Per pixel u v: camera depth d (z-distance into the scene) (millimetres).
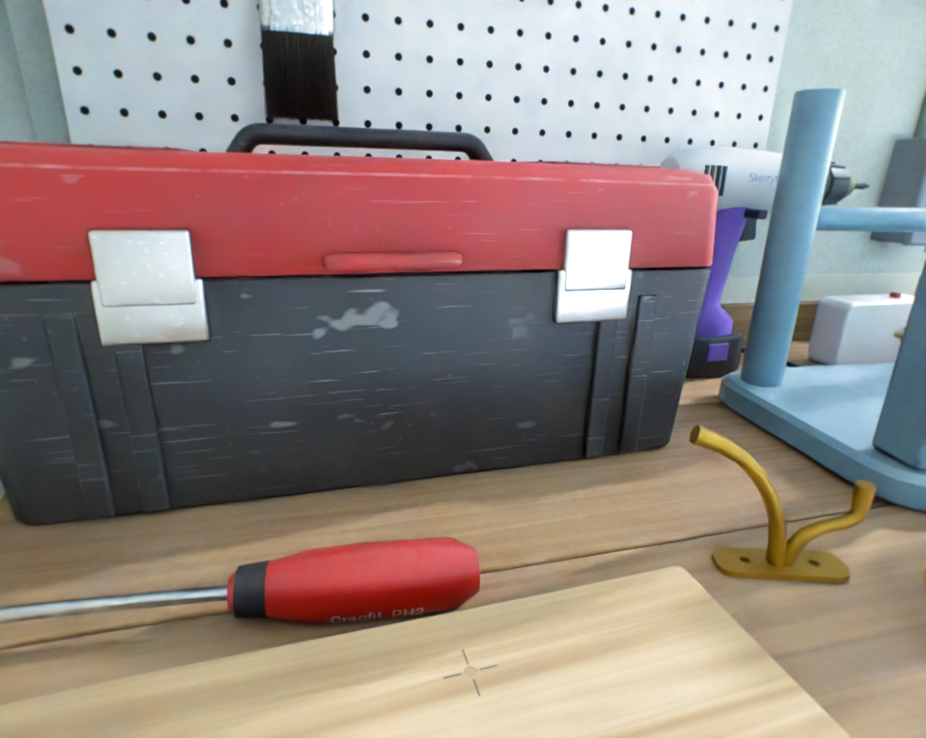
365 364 294
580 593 209
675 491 329
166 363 265
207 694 164
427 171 274
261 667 173
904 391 316
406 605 221
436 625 192
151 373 264
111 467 275
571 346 326
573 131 496
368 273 303
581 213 301
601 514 304
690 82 510
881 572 264
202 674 170
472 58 455
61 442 264
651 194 310
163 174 241
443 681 171
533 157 494
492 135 479
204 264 255
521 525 293
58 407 258
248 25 408
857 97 587
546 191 292
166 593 214
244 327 269
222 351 270
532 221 294
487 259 293
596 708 163
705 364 509
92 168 233
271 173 254
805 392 428
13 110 386
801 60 557
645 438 369
